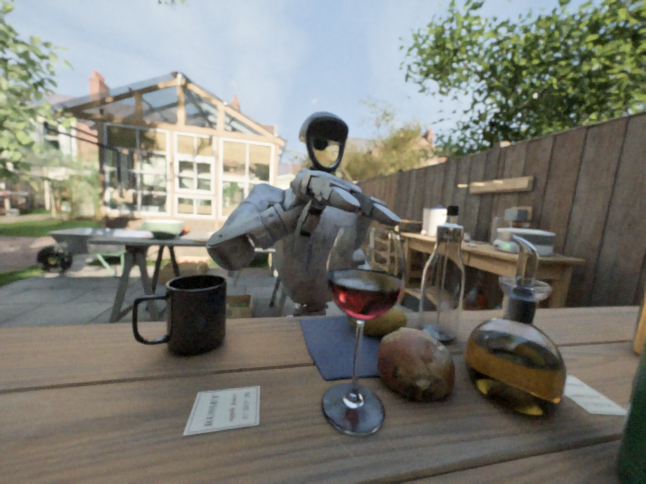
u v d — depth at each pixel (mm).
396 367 307
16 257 3871
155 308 1802
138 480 197
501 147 2381
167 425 246
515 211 2103
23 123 1538
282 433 245
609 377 377
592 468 234
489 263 1816
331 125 572
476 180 2652
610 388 352
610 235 1626
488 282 2470
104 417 250
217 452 223
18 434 229
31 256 3982
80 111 3716
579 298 1763
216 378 314
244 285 3260
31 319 2066
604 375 381
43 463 206
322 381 322
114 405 265
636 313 675
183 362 340
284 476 207
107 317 2178
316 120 560
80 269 3475
